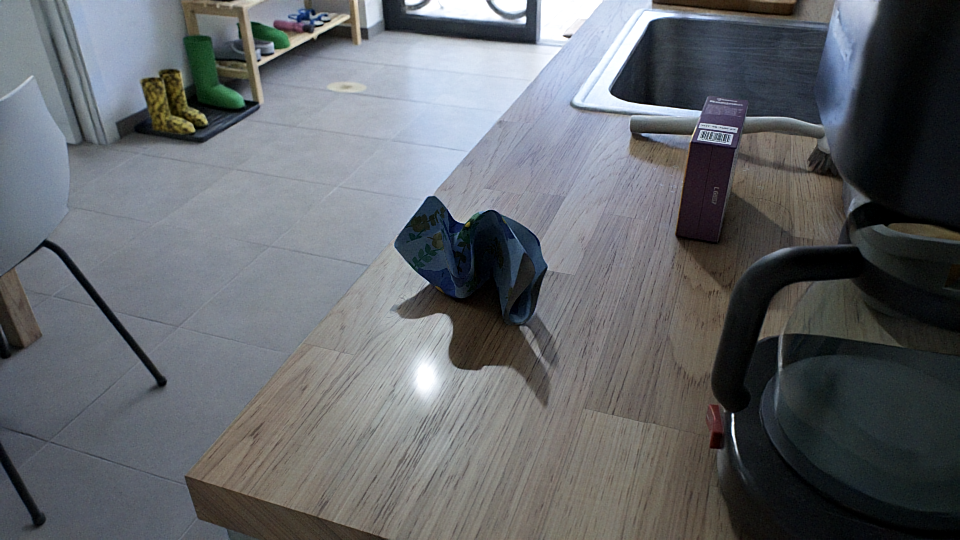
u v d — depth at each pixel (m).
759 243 0.665
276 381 0.516
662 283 0.613
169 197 2.718
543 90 1.001
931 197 0.258
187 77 3.506
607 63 1.085
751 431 0.418
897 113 0.258
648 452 0.458
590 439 0.468
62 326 2.072
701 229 0.660
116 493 1.580
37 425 1.750
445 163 2.942
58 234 2.499
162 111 3.131
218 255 2.378
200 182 2.819
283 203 2.671
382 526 0.414
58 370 1.915
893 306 0.331
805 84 1.280
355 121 3.318
